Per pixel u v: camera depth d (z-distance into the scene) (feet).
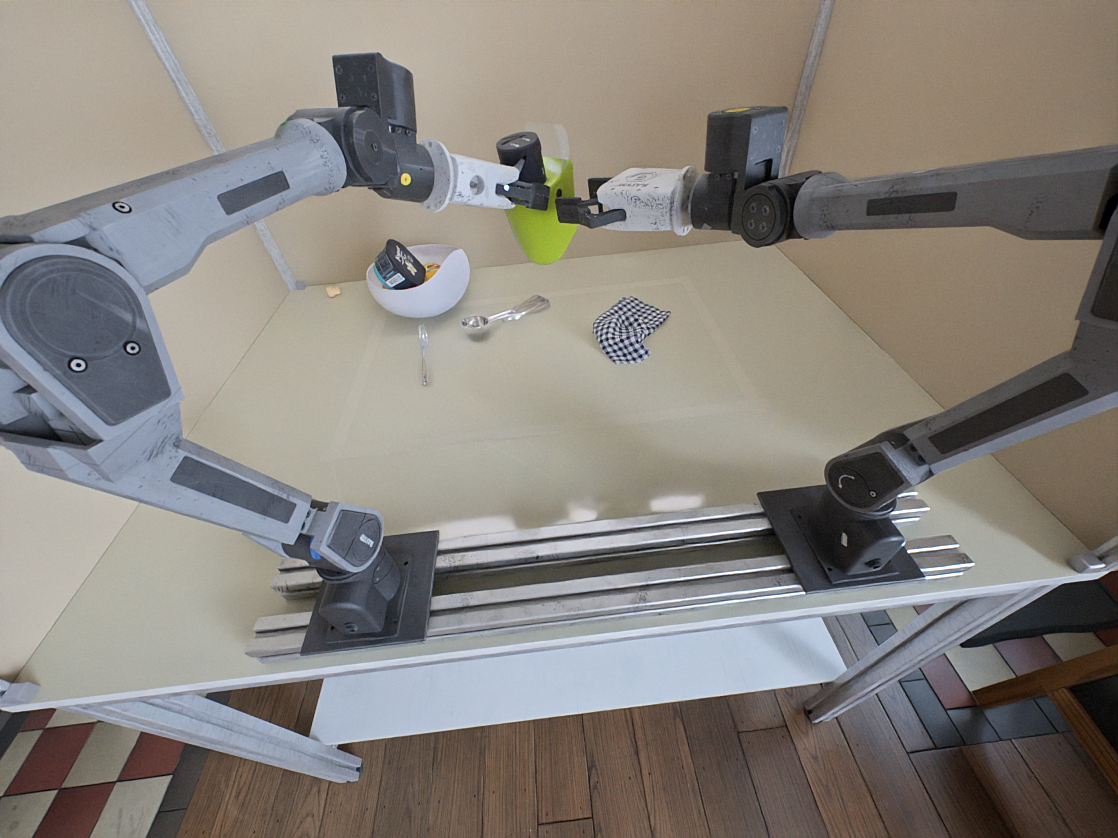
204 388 2.812
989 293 2.082
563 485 2.201
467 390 2.770
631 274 3.698
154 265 0.800
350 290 3.827
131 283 0.725
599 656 3.672
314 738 3.394
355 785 3.786
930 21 2.223
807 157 3.315
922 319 2.467
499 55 2.941
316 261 3.791
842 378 2.621
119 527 2.180
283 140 1.102
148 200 0.790
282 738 2.895
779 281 3.459
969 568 1.677
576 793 3.653
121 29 2.505
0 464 1.745
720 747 3.805
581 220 1.825
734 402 2.537
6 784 3.955
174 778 3.904
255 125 3.084
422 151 1.538
